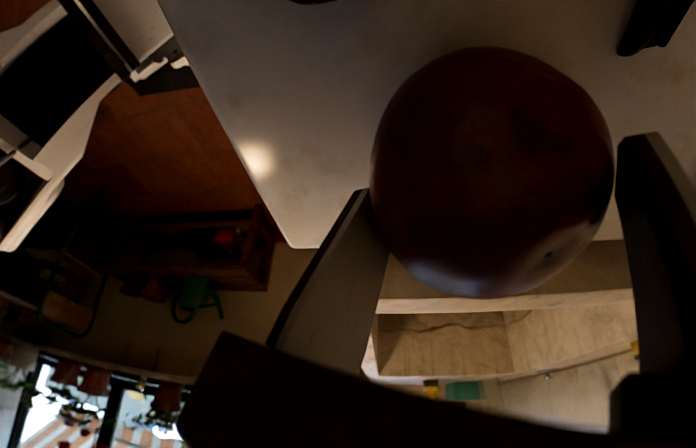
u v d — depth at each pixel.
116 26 0.218
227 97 0.098
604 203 0.054
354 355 0.080
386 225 0.069
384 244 0.098
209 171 1.318
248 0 0.069
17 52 0.176
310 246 0.193
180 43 0.080
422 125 0.054
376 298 0.091
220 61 0.086
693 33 0.055
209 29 0.076
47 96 0.224
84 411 1.140
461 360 0.775
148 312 1.580
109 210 1.640
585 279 0.178
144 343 1.470
